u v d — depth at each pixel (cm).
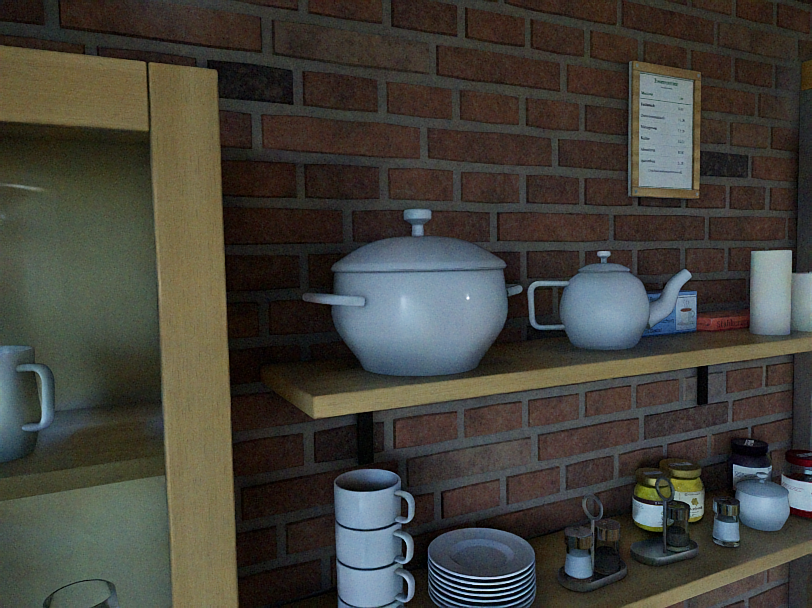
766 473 109.4
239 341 83.3
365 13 88.4
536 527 107.0
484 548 89.6
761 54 126.7
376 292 70.5
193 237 52.0
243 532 84.9
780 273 102.4
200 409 53.0
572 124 105.9
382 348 72.0
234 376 83.0
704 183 121.5
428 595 88.8
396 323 69.7
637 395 116.3
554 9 102.9
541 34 102.0
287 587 87.7
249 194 82.5
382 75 90.4
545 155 103.8
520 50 100.9
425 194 94.2
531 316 94.4
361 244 90.4
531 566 83.6
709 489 126.9
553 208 105.5
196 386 52.8
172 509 52.4
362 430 90.7
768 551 99.9
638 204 114.0
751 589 134.0
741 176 125.8
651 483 106.0
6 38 69.7
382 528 75.6
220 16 79.7
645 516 106.5
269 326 85.0
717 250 123.7
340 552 75.9
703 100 119.6
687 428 122.6
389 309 69.7
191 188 51.7
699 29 118.3
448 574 82.4
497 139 99.4
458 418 99.3
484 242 99.7
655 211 116.1
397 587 76.4
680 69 114.8
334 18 86.8
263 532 85.8
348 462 91.3
